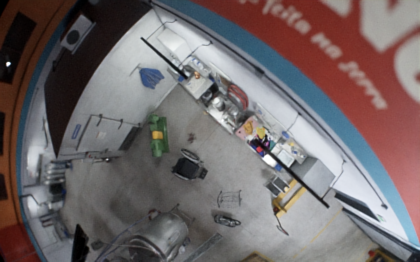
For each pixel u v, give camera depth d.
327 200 4.039
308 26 0.610
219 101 3.433
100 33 1.739
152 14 1.855
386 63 0.419
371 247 3.862
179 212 4.012
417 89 0.344
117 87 2.407
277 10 0.648
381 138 0.781
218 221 3.750
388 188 1.068
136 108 3.419
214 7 0.967
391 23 0.268
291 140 2.736
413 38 0.228
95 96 1.995
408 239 1.173
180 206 4.026
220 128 4.174
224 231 3.981
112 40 1.714
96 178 4.045
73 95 1.653
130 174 4.075
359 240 3.908
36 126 1.893
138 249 1.854
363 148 1.063
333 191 4.056
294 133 2.329
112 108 2.630
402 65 0.350
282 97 1.613
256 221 4.005
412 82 0.351
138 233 2.102
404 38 0.264
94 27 1.763
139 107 3.504
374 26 0.341
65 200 3.916
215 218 4.008
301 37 0.716
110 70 1.976
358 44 0.475
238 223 4.000
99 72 1.771
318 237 3.952
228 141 4.152
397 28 0.261
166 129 4.165
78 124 1.894
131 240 1.947
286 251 3.926
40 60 1.182
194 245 3.936
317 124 1.419
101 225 3.904
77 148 2.070
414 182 0.652
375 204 1.643
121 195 4.021
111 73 2.043
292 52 0.890
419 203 0.669
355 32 0.438
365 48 0.460
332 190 4.059
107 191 4.020
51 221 2.972
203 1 0.961
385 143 0.771
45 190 2.834
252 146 3.243
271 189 3.824
